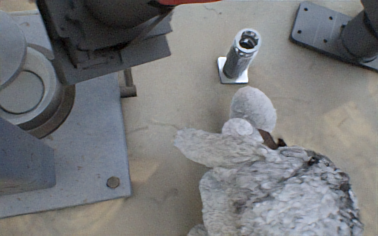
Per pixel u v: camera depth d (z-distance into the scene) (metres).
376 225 0.464
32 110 0.424
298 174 0.265
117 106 0.450
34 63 0.430
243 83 0.495
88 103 0.447
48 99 0.409
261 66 0.504
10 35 0.324
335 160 0.481
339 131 0.491
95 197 0.420
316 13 0.523
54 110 0.434
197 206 0.445
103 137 0.438
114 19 0.230
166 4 0.199
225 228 0.340
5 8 1.376
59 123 0.429
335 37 0.516
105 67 0.258
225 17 0.518
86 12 0.230
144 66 0.485
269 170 0.268
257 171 0.274
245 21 0.520
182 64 0.492
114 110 0.448
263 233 0.253
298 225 0.244
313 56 0.517
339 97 0.505
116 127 0.443
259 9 0.527
